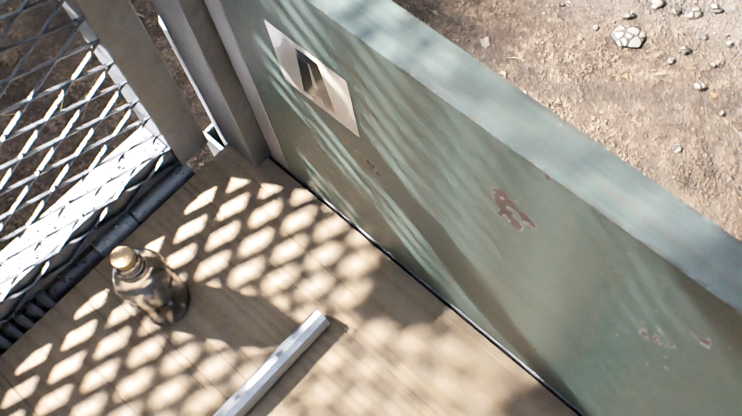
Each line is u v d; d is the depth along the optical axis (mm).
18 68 528
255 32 513
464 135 401
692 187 1267
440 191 483
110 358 665
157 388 652
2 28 1507
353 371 645
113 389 655
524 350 602
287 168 715
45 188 1360
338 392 639
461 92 389
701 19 1390
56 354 671
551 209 391
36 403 655
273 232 700
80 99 1429
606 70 1364
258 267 688
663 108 1328
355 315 663
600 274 405
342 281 676
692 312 364
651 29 1391
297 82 524
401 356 646
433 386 635
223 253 696
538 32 1406
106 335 674
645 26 1395
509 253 476
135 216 719
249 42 537
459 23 1430
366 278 676
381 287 671
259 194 716
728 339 358
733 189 1260
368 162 542
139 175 699
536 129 377
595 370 519
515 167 386
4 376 667
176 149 707
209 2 532
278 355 639
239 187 721
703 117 1315
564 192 368
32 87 1449
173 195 723
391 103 438
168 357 662
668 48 1372
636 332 426
